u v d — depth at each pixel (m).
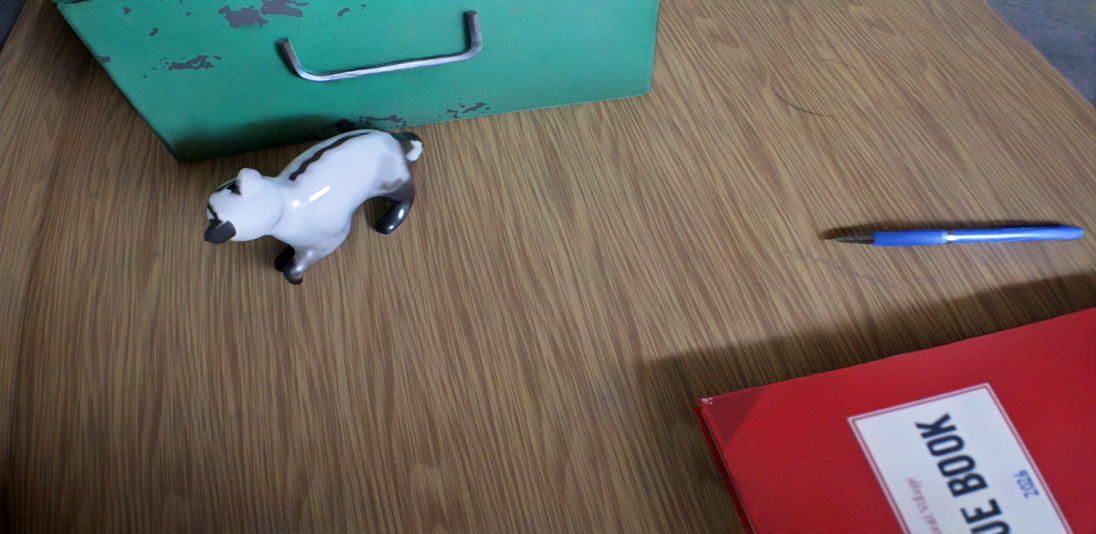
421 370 0.353
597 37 0.401
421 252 0.393
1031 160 0.426
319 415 0.340
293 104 0.406
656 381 0.348
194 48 0.350
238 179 0.309
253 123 0.414
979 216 0.401
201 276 0.387
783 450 0.306
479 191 0.417
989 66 0.478
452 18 0.369
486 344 0.361
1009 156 0.428
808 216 0.403
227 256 0.394
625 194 0.414
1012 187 0.414
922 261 0.384
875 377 0.325
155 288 0.383
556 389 0.346
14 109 0.399
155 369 0.354
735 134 0.440
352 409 0.341
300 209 0.338
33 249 0.396
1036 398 0.315
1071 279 0.375
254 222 0.319
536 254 0.391
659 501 0.314
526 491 0.317
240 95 0.390
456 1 0.358
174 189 0.424
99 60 0.343
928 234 0.383
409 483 0.320
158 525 0.306
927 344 0.355
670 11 0.513
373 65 0.387
